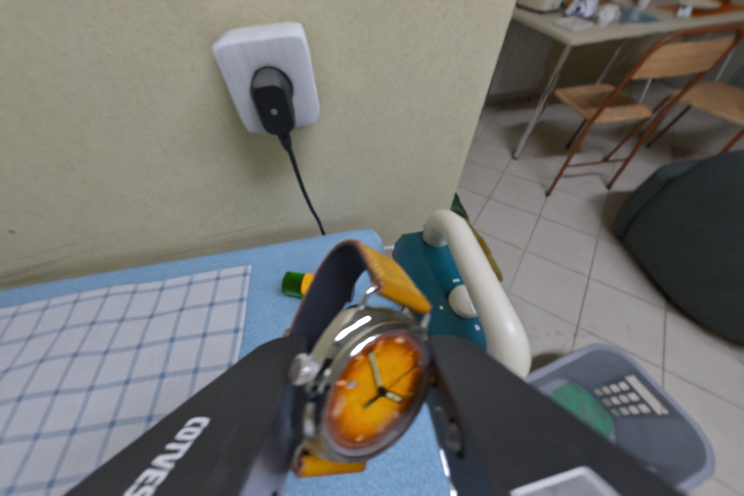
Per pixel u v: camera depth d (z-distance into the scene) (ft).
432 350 0.269
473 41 0.899
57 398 1.032
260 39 0.701
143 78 0.831
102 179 1.080
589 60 7.287
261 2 0.736
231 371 0.245
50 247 1.326
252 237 1.513
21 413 1.009
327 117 1.027
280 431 0.208
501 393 0.209
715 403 3.130
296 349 0.277
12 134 0.897
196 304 1.241
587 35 4.176
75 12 0.694
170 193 1.187
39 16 0.689
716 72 6.732
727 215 2.925
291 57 0.741
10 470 0.902
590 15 4.566
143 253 1.472
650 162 5.764
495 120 7.236
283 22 0.778
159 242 1.424
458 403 0.200
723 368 3.339
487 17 0.851
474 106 1.090
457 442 0.194
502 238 4.808
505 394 0.208
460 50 0.915
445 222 0.940
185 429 0.182
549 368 2.766
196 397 0.213
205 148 1.046
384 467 0.840
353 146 1.147
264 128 0.804
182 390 1.018
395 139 1.154
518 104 7.670
